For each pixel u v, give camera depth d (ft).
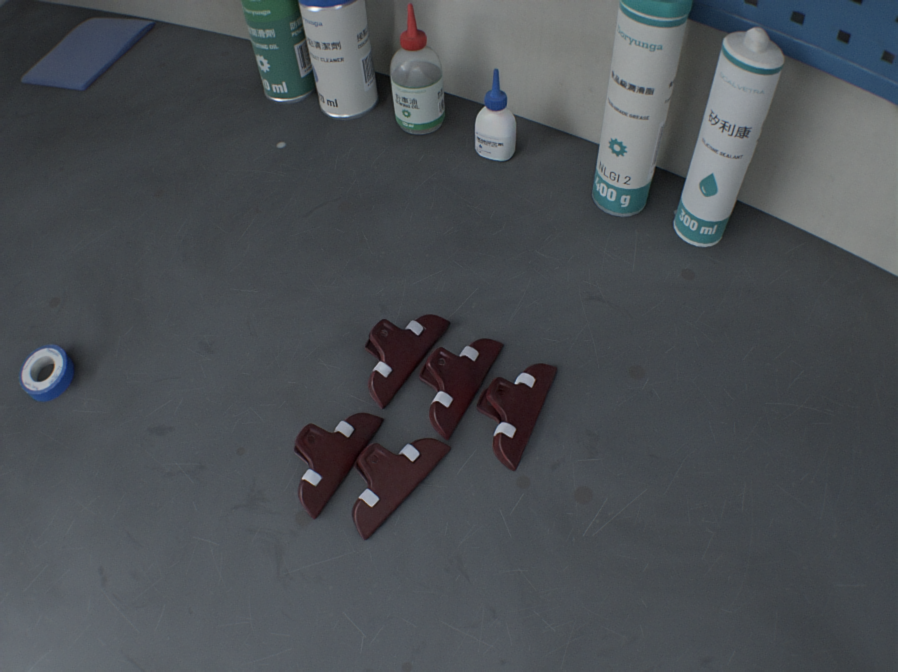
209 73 2.607
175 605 1.484
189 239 2.100
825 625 1.350
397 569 1.518
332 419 1.735
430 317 1.830
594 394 1.730
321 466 1.613
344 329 1.879
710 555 1.480
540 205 2.086
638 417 1.687
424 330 1.816
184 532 1.585
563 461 1.638
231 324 1.911
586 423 1.689
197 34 2.802
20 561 1.542
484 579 1.494
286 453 1.690
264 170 2.247
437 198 2.124
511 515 1.574
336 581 1.509
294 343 1.864
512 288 1.922
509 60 2.147
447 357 1.720
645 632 1.397
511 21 2.010
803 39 1.448
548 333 1.836
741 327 1.811
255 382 1.805
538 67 2.108
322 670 1.395
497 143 2.127
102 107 2.559
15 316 1.985
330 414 1.743
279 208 2.143
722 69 1.487
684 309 1.853
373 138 2.297
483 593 1.477
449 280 1.949
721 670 1.328
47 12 3.189
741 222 2.018
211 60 2.662
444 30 2.182
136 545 1.568
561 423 1.693
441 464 1.654
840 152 1.700
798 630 1.354
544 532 1.546
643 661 1.361
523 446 1.643
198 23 2.808
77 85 2.647
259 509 1.612
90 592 1.500
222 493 1.638
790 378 1.714
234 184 2.221
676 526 1.527
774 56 1.412
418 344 1.800
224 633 1.446
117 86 2.634
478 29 2.105
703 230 1.912
